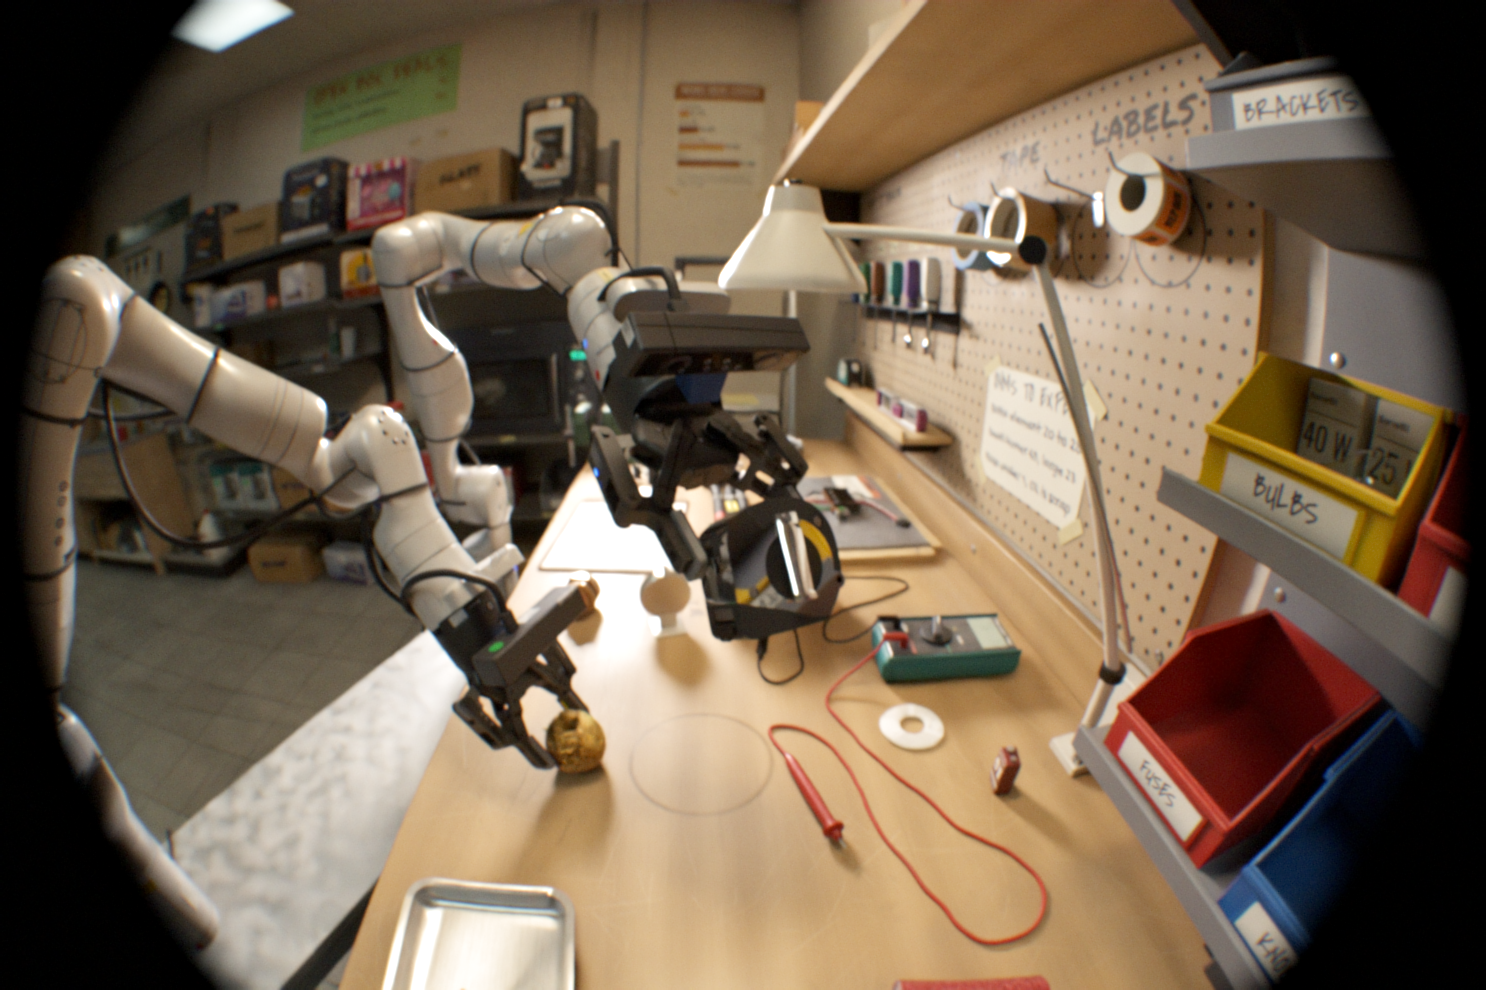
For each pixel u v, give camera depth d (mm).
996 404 767
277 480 2130
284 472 2116
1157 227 357
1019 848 368
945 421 954
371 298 1887
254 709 1428
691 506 1121
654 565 869
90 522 2008
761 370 358
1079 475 573
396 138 2008
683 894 349
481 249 487
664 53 2030
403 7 1518
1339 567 134
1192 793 208
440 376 672
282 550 2264
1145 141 380
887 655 601
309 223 1756
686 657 654
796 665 641
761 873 370
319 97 1829
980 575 808
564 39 1949
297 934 328
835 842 399
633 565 867
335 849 459
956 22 386
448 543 446
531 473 2661
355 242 1936
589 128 1914
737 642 686
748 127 2196
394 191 1775
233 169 1858
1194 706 309
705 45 2031
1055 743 470
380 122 1957
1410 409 136
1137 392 465
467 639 426
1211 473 225
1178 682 293
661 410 361
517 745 433
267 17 1135
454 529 2722
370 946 247
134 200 1714
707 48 2038
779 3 1969
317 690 1619
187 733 1190
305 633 1941
